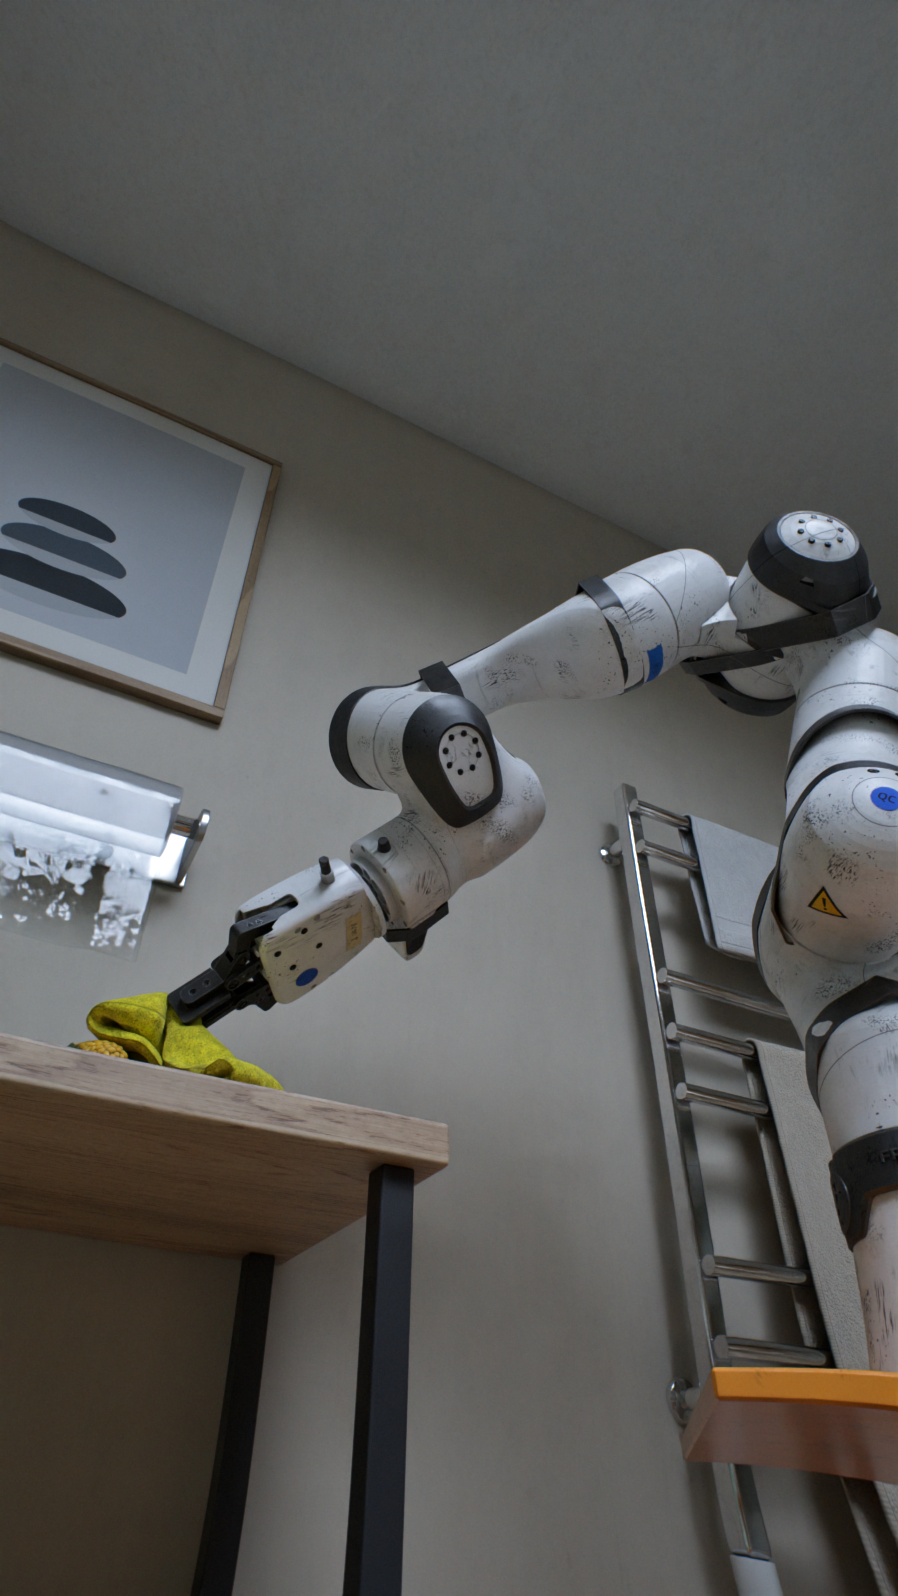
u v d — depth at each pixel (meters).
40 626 1.164
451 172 1.620
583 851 1.430
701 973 1.393
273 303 1.802
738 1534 0.863
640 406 1.954
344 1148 0.594
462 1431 0.857
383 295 1.787
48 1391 0.731
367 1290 0.573
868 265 1.727
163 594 1.302
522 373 1.904
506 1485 0.848
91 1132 0.580
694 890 1.378
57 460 1.362
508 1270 0.973
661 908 1.438
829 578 0.799
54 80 1.549
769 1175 1.123
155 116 1.569
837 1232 1.082
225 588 1.372
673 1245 1.087
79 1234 0.783
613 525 2.171
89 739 1.116
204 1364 0.790
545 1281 0.985
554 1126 1.107
